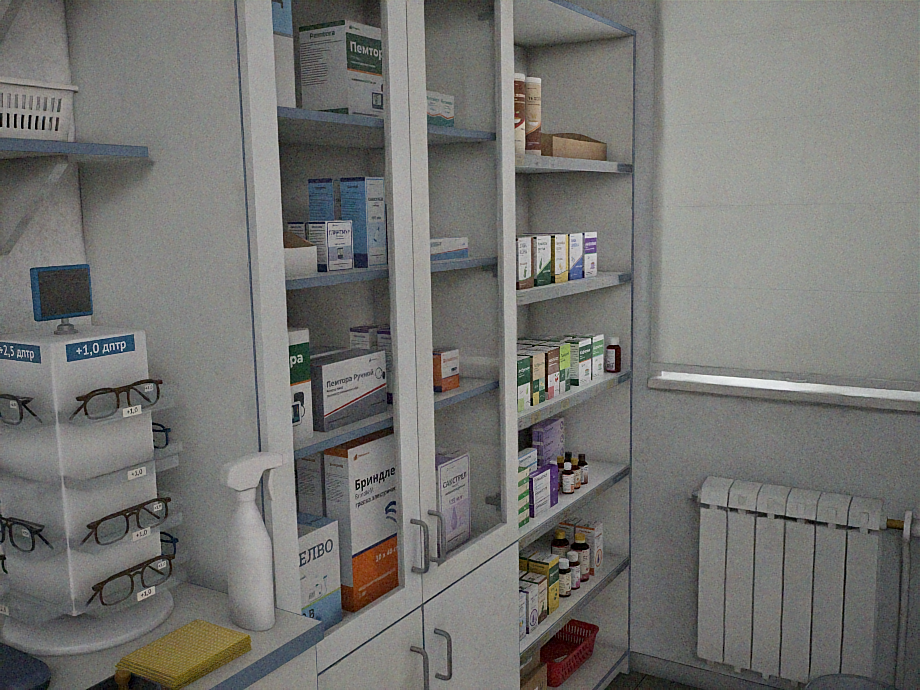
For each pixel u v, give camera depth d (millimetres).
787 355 2521
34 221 1454
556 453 2839
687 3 2537
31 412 1194
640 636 2904
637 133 2679
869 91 2325
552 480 2412
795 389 2512
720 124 2533
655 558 2838
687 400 2711
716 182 2561
